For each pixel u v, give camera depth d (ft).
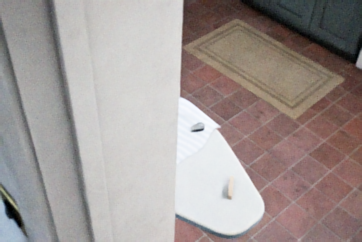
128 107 2.122
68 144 1.986
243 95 9.921
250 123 9.349
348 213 7.936
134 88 2.078
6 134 1.842
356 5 9.828
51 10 1.559
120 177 2.381
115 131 2.152
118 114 2.101
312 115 9.565
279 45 11.152
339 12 10.206
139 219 2.748
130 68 1.990
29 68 1.640
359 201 8.115
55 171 2.023
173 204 2.981
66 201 2.189
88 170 2.107
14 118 1.747
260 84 10.144
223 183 4.586
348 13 10.054
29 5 1.507
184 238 7.508
